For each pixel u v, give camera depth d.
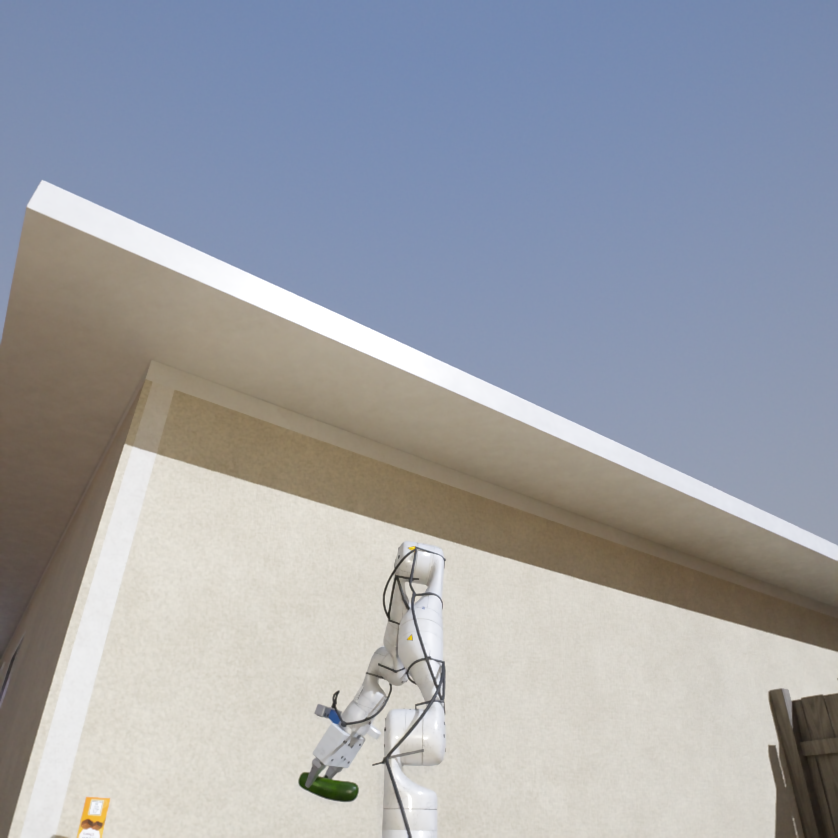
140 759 1.895
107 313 2.321
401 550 1.416
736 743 3.610
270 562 2.451
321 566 2.573
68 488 3.552
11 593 5.280
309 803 2.122
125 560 2.140
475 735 2.626
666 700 3.423
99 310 2.307
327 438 2.892
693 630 3.864
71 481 3.478
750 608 4.381
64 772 1.768
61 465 3.323
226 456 2.550
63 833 1.701
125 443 2.328
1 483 3.520
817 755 3.753
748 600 4.413
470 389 2.775
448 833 2.357
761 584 4.627
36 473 3.407
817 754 3.721
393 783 0.980
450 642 2.771
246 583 2.356
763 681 4.065
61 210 1.982
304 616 2.430
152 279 2.173
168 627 2.123
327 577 2.566
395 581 1.415
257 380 2.657
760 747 3.727
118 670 1.974
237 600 2.306
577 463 3.200
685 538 3.988
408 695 2.532
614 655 3.345
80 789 1.772
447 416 2.860
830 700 3.800
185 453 2.451
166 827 1.851
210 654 2.162
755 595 4.503
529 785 2.664
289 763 2.146
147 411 2.437
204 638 2.175
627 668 3.358
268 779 2.082
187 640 2.139
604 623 3.414
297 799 2.105
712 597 4.157
